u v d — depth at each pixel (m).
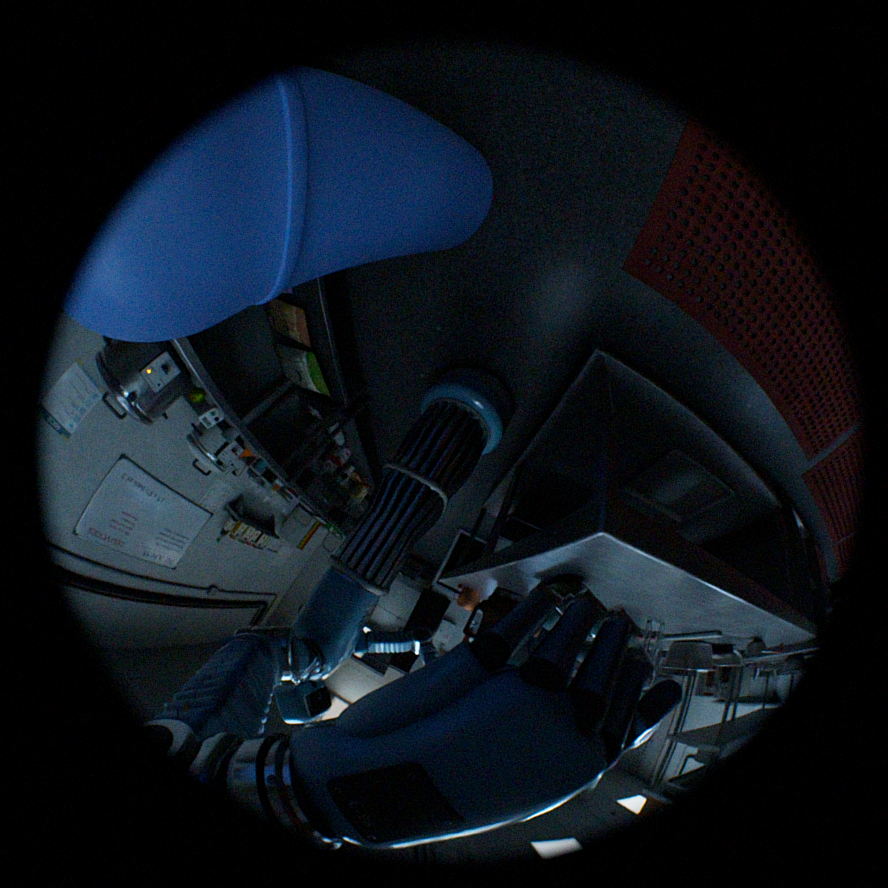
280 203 0.136
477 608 0.581
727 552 0.687
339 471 2.818
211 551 1.279
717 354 0.469
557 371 0.896
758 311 0.271
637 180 0.262
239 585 1.683
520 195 0.458
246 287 0.203
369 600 0.574
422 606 2.919
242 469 1.448
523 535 1.463
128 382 0.308
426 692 0.054
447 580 1.093
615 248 0.458
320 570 2.997
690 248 0.314
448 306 0.894
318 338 1.038
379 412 1.783
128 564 0.511
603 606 0.089
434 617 2.872
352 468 2.193
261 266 0.193
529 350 0.888
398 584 7.486
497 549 2.549
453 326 0.961
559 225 0.487
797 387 0.265
